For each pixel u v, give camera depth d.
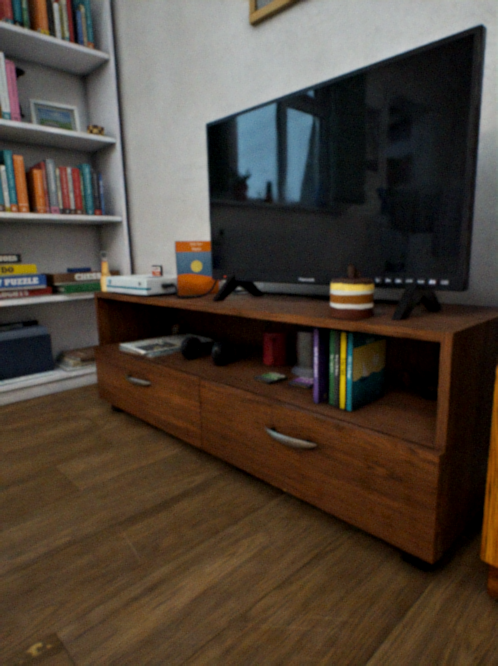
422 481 0.742
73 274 1.949
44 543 0.913
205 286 1.399
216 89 1.521
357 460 0.834
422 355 1.087
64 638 0.686
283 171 1.047
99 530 0.952
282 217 1.071
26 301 1.781
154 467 1.225
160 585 0.790
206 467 1.217
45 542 0.917
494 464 0.653
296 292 1.398
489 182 0.954
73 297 1.914
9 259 1.780
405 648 0.654
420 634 0.677
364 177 0.897
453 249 0.792
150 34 1.743
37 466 1.248
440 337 0.702
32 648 0.670
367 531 0.842
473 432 0.816
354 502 0.854
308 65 1.239
